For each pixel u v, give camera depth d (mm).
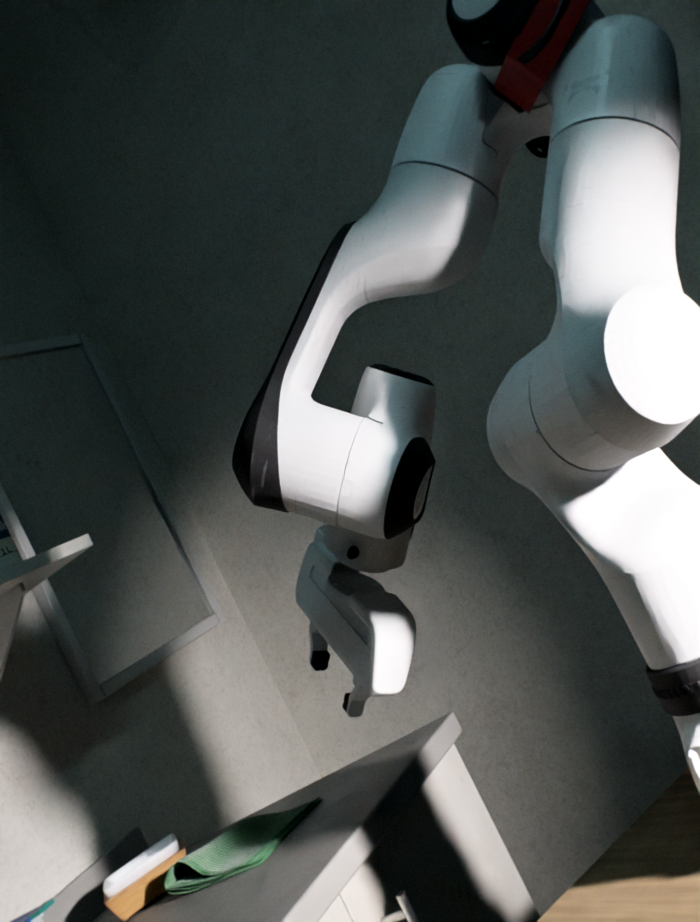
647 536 842
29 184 2346
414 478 998
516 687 2081
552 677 2047
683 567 826
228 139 2133
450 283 1056
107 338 2331
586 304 813
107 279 2305
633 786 2018
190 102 2153
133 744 1905
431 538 2100
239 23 2082
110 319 2320
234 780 2075
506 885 1485
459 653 2118
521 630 2057
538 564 2021
